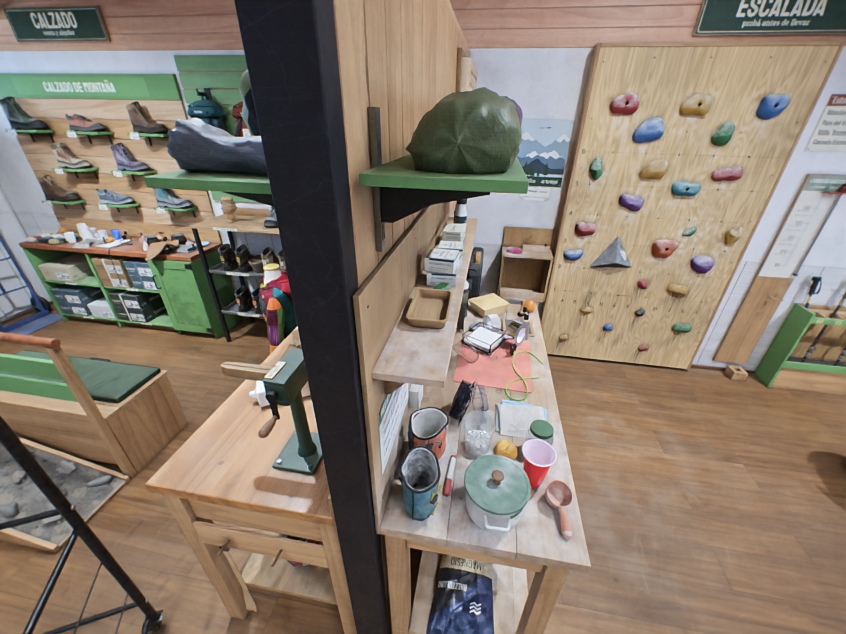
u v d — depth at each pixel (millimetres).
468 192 635
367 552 972
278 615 1484
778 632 1465
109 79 2667
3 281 3425
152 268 2983
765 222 2430
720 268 2538
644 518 1876
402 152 845
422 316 918
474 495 910
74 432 1952
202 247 2827
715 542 1775
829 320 2500
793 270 2526
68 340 3227
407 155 810
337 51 470
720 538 1793
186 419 2367
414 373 717
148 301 3335
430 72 1080
